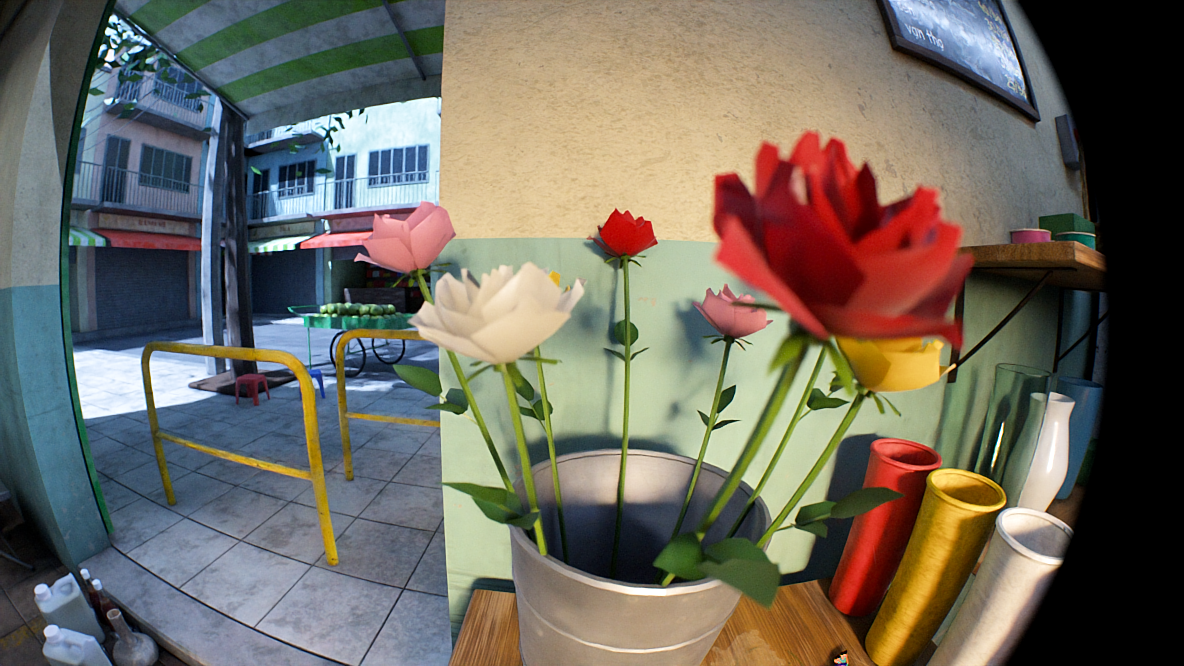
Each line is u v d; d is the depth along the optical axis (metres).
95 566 0.940
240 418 2.946
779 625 0.318
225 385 3.719
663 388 0.436
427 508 1.849
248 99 2.711
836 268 0.053
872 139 0.345
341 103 2.776
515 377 0.162
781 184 0.059
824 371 0.394
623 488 0.349
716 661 0.294
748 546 0.118
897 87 0.321
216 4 1.654
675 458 0.335
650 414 0.442
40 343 0.908
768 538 0.181
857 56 0.331
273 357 1.279
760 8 0.355
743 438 0.422
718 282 0.413
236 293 3.841
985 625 0.091
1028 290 0.281
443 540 1.582
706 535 0.297
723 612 0.184
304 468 2.189
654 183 0.415
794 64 0.358
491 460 0.483
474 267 0.463
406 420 1.982
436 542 1.565
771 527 0.180
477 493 0.175
